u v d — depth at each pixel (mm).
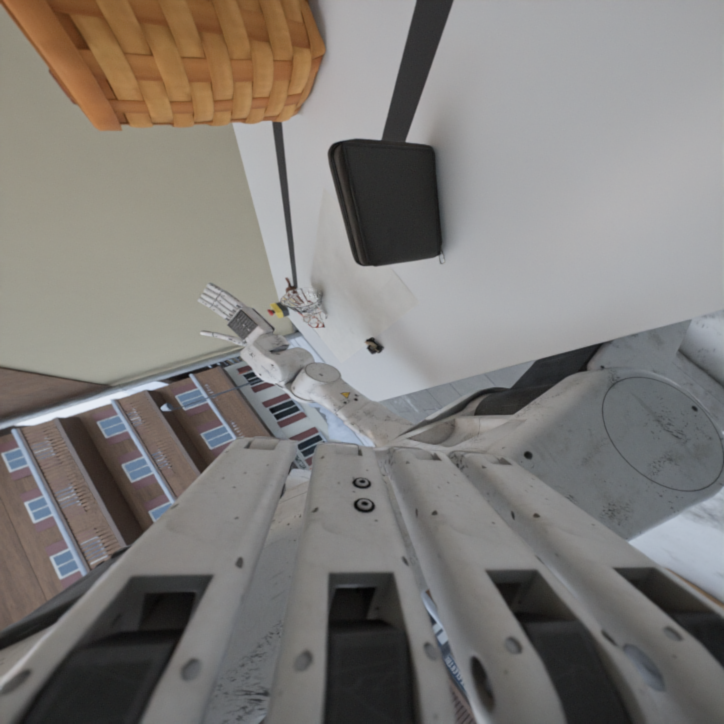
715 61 106
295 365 496
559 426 192
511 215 202
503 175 190
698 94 113
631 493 182
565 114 148
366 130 258
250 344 480
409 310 394
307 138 336
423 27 173
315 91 278
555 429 190
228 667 132
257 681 134
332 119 284
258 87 243
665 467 198
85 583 164
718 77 108
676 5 106
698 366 521
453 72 176
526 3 134
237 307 511
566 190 167
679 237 142
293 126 343
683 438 215
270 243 744
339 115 273
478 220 225
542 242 197
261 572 156
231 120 280
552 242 191
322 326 825
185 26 188
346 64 232
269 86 246
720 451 218
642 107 126
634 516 175
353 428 450
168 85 213
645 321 177
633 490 184
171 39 190
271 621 148
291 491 249
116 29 176
